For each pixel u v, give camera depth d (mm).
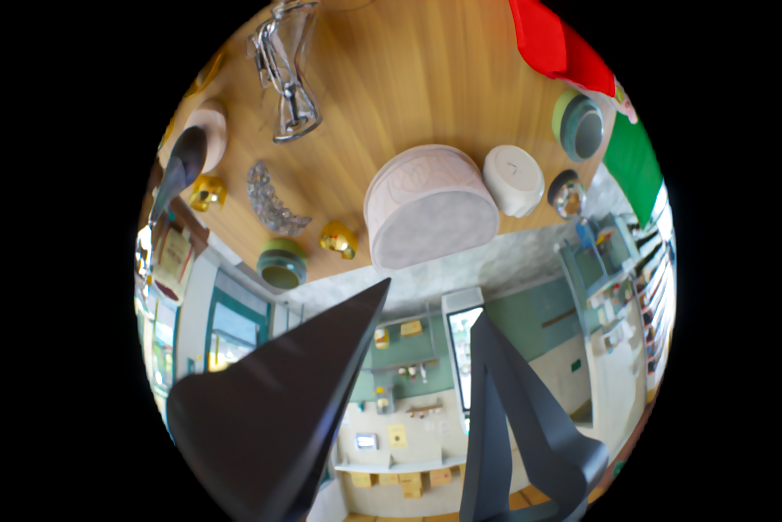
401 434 2534
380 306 60
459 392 2152
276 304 2165
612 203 1320
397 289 2392
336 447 2498
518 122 157
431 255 214
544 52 53
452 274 2296
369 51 94
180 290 530
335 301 2409
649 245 1059
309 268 338
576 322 2586
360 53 94
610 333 1203
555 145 173
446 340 3043
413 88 131
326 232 245
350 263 350
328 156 175
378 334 2879
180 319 651
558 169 209
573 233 1884
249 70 60
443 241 196
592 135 107
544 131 159
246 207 188
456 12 60
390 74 116
